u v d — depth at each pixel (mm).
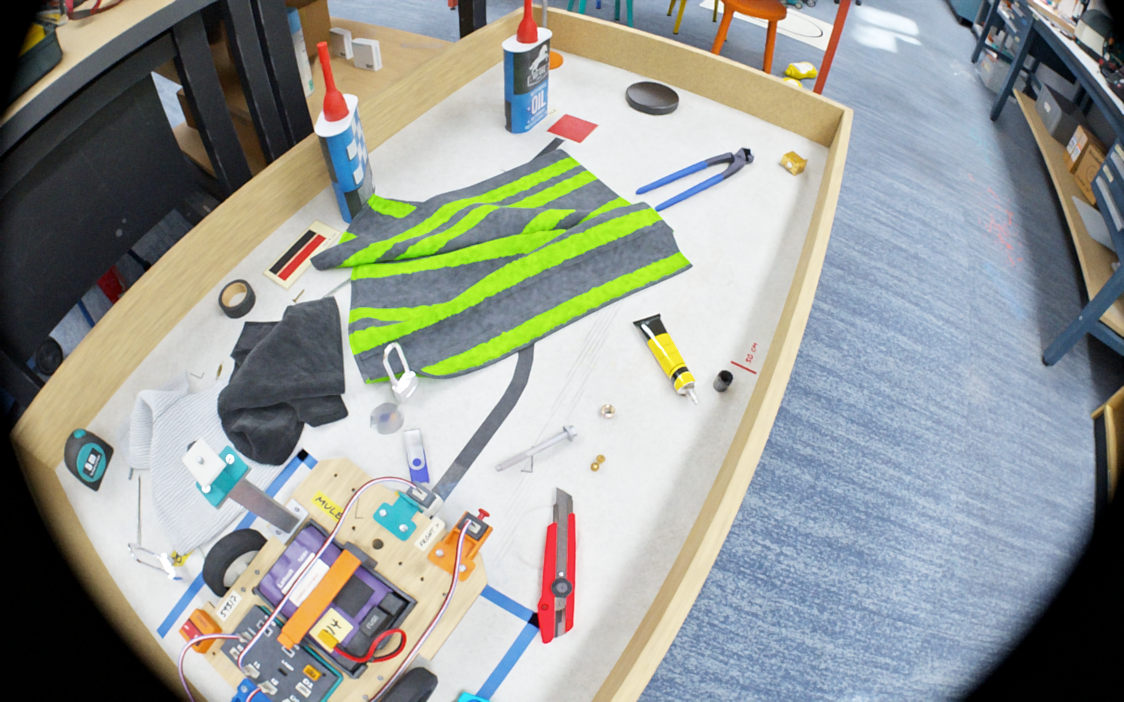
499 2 2642
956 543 866
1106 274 1134
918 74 2602
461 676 362
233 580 356
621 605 422
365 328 590
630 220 712
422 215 735
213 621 306
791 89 916
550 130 913
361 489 392
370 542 398
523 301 654
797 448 1067
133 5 490
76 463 369
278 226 722
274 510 356
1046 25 1586
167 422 433
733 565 889
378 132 847
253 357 516
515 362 603
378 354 585
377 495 430
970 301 1386
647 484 511
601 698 324
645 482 512
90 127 478
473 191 786
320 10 1106
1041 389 1146
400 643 315
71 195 482
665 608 350
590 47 1089
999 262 1525
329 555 363
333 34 1103
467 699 339
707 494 504
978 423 1086
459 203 749
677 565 425
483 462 518
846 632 764
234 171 729
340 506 417
